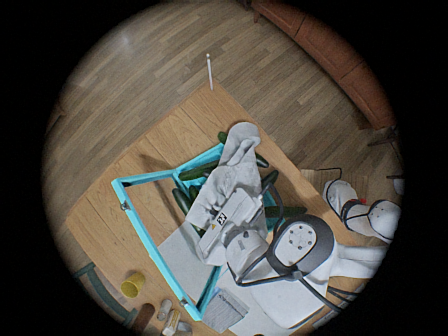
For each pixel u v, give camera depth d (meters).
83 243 0.559
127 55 1.357
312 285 0.202
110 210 0.564
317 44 1.024
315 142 1.330
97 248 0.558
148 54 1.356
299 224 0.246
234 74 1.349
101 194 0.566
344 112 1.340
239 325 0.549
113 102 1.340
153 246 0.306
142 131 1.331
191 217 0.440
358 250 0.262
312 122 1.336
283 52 1.359
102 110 1.337
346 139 1.331
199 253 0.380
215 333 0.547
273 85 1.346
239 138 0.451
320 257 0.208
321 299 0.170
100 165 1.320
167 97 1.341
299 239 0.231
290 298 0.201
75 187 1.313
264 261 0.256
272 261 0.239
